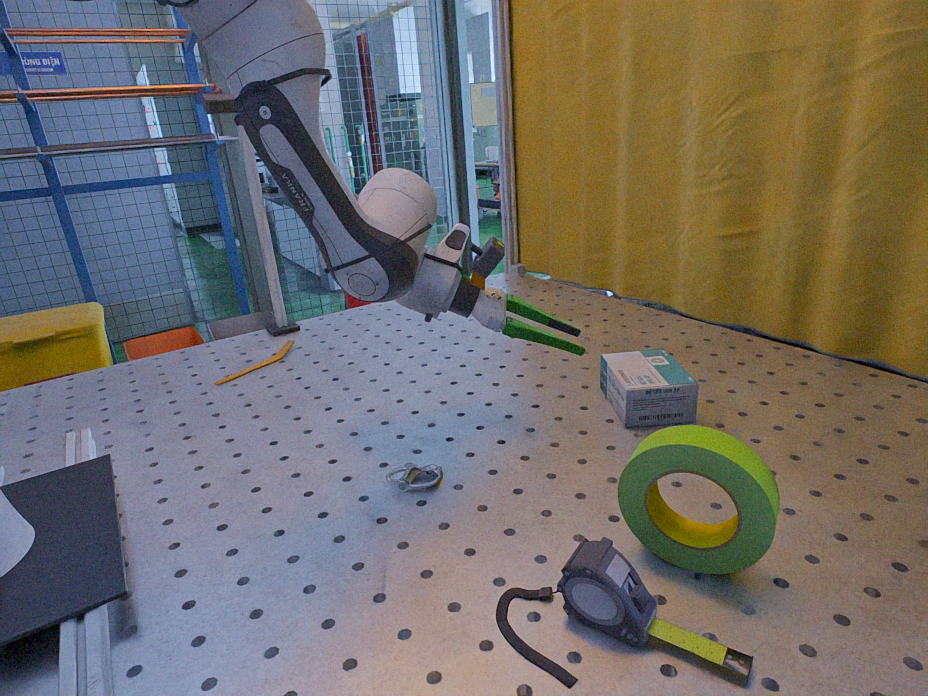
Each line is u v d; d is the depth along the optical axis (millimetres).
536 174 1488
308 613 524
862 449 699
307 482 721
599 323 1180
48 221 3189
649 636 475
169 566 596
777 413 793
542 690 437
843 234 892
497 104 1461
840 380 870
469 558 575
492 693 438
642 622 460
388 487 698
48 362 2057
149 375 1095
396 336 1196
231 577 574
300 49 548
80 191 2260
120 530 605
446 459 746
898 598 492
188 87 2167
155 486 737
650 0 1080
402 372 1024
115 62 3206
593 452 736
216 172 2478
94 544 581
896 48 781
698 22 1015
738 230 1047
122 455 818
